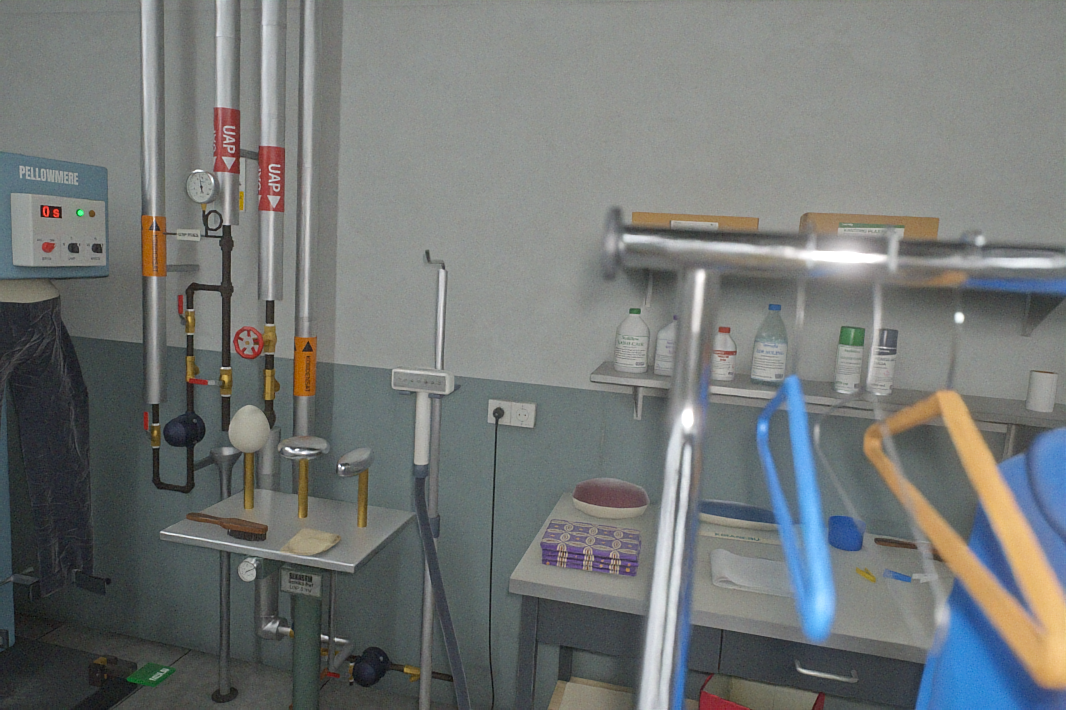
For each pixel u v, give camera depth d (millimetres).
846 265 486
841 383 2006
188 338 2460
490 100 2344
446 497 2541
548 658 2518
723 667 1699
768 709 2123
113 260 2758
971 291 2077
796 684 1663
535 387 2418
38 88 2750
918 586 1859
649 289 2283
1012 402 2019
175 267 2553
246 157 2450
